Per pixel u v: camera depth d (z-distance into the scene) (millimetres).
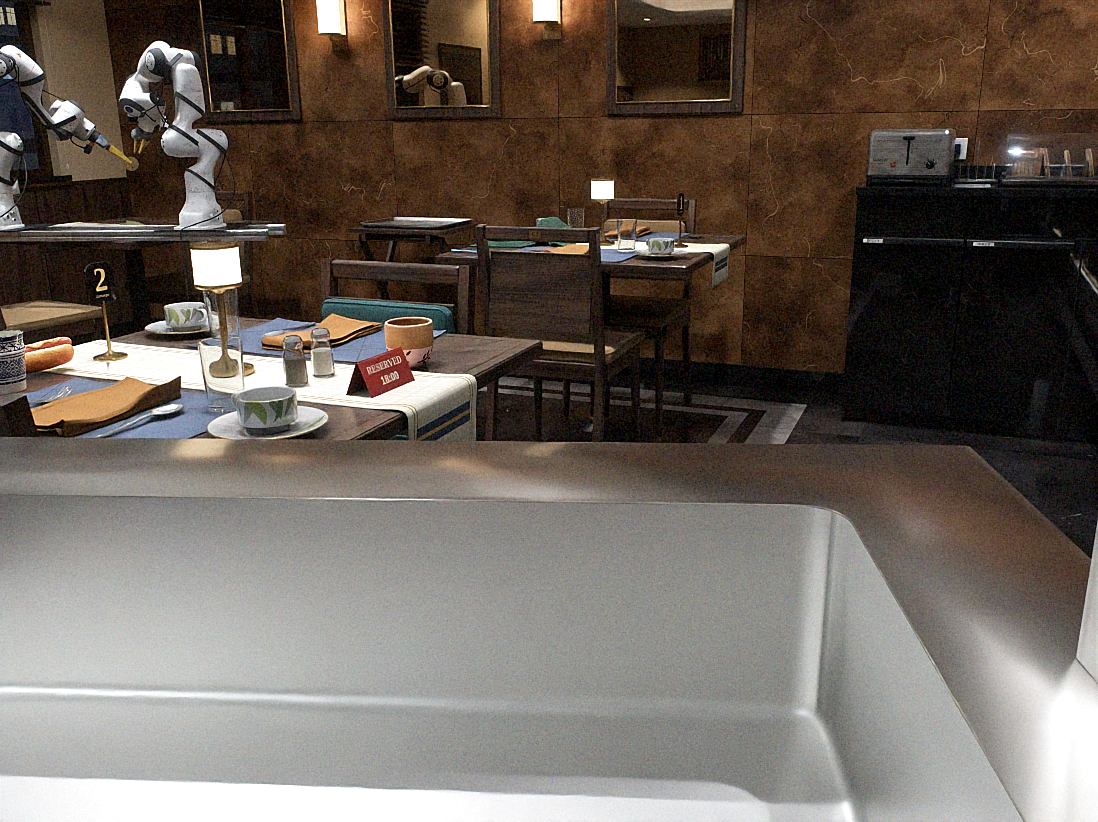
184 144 3880
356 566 768
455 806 680
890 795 593
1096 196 3398
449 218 4723
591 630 770
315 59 4962
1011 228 3559
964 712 471
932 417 3893
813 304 4324
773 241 4318
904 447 851
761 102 4182
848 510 716
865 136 4059
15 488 783
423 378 1753
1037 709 473
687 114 4316
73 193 5301
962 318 3705
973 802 455
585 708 785
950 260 3667
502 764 723
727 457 832
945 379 3787
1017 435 3786
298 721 779
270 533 765
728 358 4540
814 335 4359
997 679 498
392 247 4867
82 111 4231
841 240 4206
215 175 5396
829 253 4240
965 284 3669
